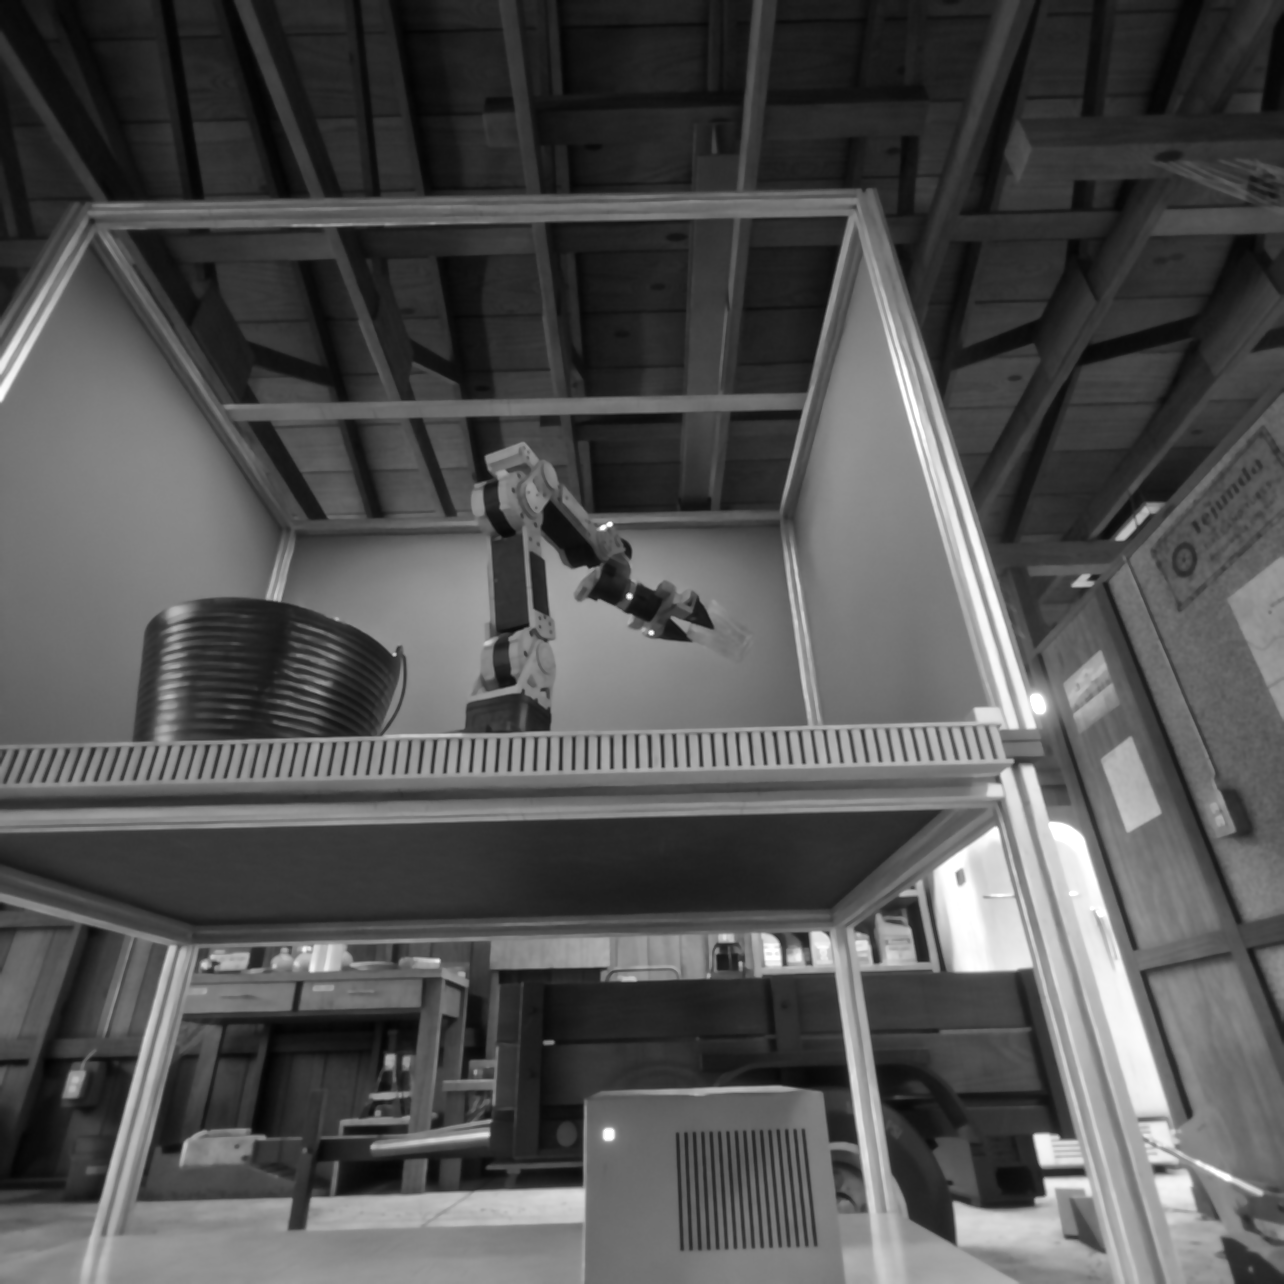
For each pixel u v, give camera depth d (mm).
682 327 3694
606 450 4106
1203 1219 2314
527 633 958
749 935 4285
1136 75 3087
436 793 776
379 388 3859
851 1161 1434
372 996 3644
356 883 1195
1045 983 699
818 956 3941
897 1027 1639
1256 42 1883
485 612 1889
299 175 3251
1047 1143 3254
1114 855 2807
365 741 753
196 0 2877
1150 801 2596
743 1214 863
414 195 3308
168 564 1500
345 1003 3630
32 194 3277
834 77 3070
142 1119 1315
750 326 3697
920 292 2466
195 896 1250
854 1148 1419
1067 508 4403
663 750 751
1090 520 3632
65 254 1206
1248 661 2161
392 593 1918
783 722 1738
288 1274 959
